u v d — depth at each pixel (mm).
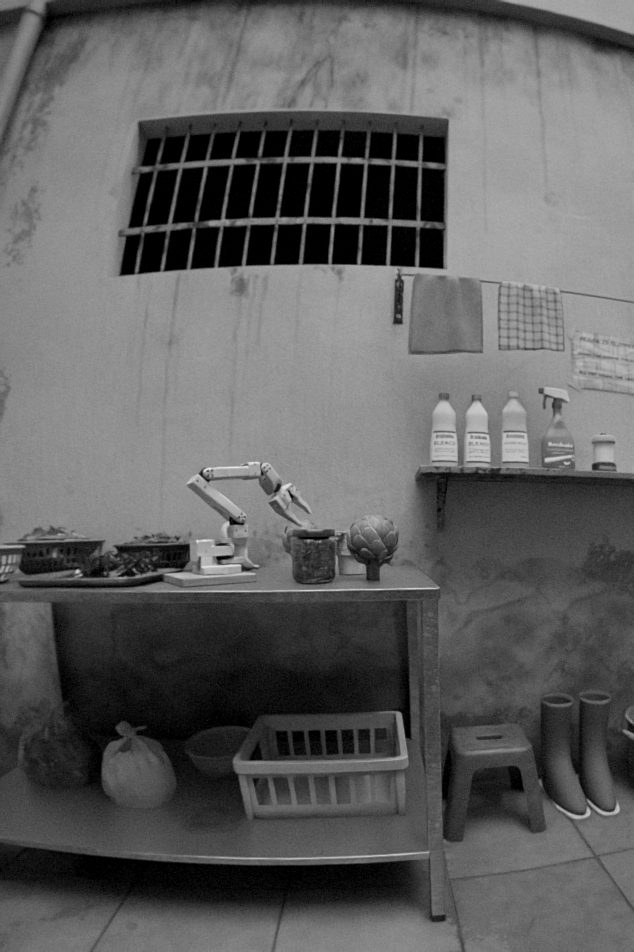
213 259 2818
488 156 1421
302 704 1411
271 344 1336
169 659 1326
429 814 865
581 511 1545
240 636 1366
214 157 1858
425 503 1451
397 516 1438
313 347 1361
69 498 1237
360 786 1130
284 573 1137
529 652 1537
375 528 932
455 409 1452
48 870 845
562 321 1339
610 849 1122
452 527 1470
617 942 797
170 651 1326
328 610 1413
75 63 1085
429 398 1436
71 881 831
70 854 924
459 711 1503
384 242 2852
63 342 1198
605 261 1520
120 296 1227
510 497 1499
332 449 1391
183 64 1179
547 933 841
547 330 1330
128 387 1256
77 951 644
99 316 1217
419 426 1435
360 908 913
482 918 894
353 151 1965
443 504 1378
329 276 1354
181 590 767
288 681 1399
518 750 1246
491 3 1331
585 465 1540
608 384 1539
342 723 1234
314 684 1416
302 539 886
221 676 1360
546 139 1456
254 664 1378
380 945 806
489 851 1144
